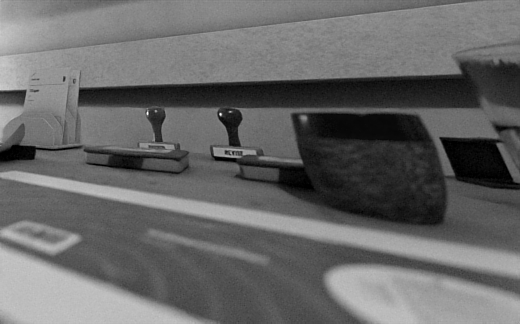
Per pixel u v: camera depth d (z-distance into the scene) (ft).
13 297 0.293
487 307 0.297
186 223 0.518
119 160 1.116
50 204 0.610
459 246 0.449
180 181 0.888
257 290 0.316
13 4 3.236
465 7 1.352
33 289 0.307
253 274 0.350
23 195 0.675
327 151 0.639
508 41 1.256
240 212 0.590
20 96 2.773
